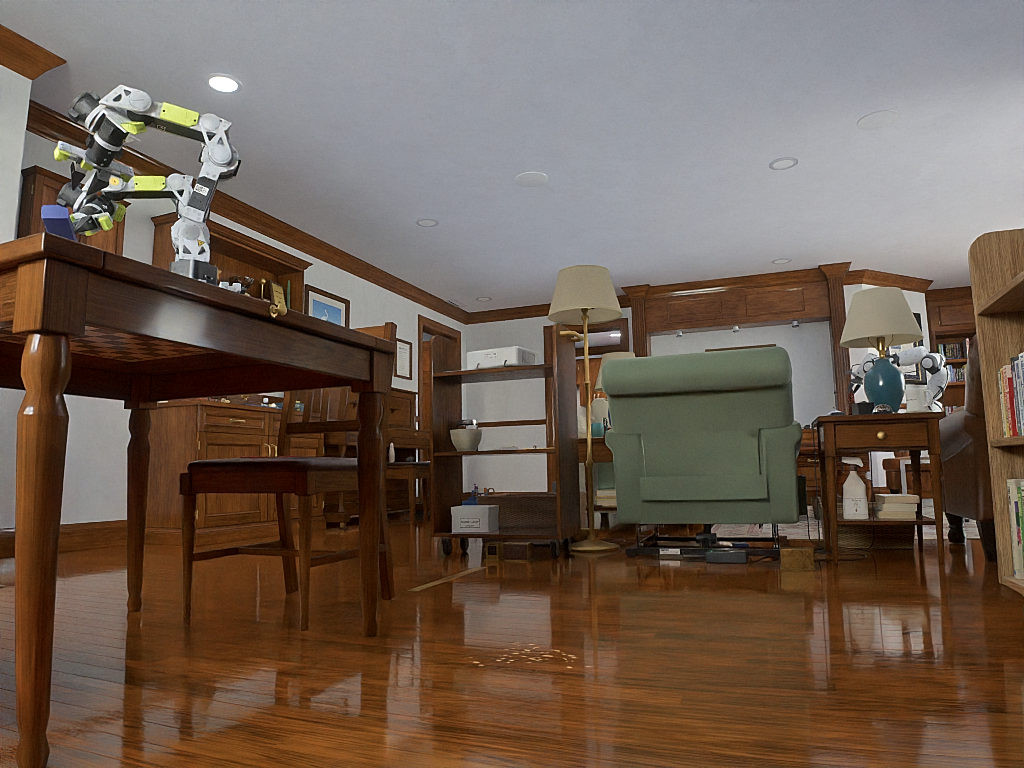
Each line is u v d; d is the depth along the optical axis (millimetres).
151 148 4013
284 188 4674
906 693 1134
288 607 2040
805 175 4612
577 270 3491
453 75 3373
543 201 5027
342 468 1932
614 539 3827
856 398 6875
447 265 6554
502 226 5532
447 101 3617
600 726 1048
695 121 3871
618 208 5188
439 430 3350
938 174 4582
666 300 7454
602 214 5307
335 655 1492
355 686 1270
